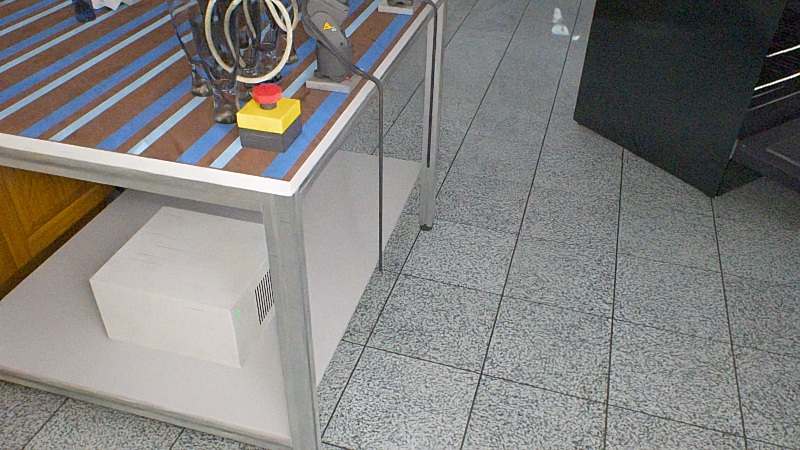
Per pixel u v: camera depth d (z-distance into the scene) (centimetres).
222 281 134.6
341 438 152.0
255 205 92.8
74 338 144.1
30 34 129.1
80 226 208.6
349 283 160.5
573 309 188.6
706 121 227.4
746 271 203.8
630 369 170.6
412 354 173.4
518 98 301.6
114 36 129.1
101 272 136.2
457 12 398.0
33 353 140.4
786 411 160.6
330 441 151.3
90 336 144.7
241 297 131.9
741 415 159.7
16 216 173.6
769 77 260.4
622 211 229.1
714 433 155.0
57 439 150.4
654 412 159.6
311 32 103.0
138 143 95.0
